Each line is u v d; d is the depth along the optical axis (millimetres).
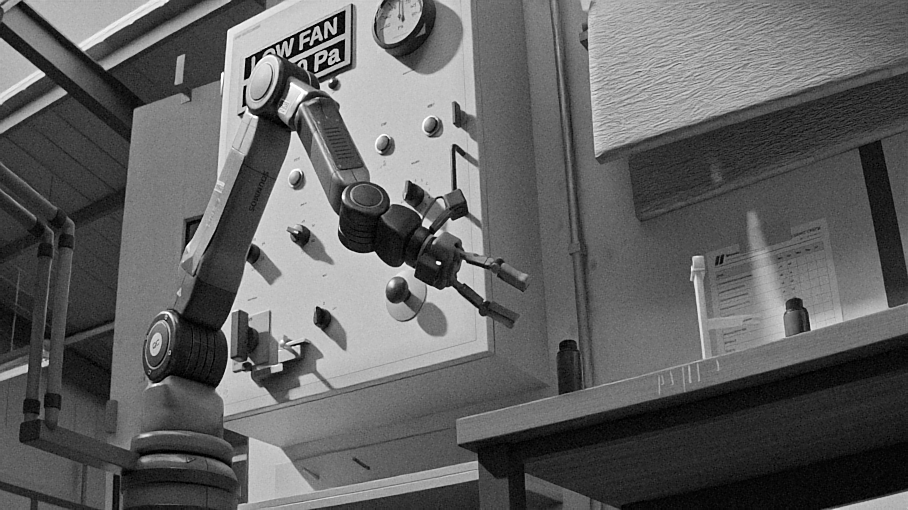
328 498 1690
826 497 1384
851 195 1615
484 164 1779
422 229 1255
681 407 1108
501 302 1717
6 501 6382
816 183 1655
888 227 1563
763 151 1699
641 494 1488
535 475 1348
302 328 1862
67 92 7471
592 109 1762
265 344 1895
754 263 1674
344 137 1348
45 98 8076
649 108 1701
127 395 3051
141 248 3222
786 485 1422
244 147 1454
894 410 1201
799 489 1409
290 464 2056
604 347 1776
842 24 1564
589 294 1823
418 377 1737
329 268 1871
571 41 2009
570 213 1864
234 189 1447
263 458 2103
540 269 1878
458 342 1677
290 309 1891
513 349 1716
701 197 1746
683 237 1759
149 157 3341
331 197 1313
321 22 2075
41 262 1336
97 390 11758
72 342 8301
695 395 1085
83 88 7443
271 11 2182
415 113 1874
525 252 1840
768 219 1684
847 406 1166
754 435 1244
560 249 1882
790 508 1408
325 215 1915
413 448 1914
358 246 1276
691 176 1759
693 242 1746
